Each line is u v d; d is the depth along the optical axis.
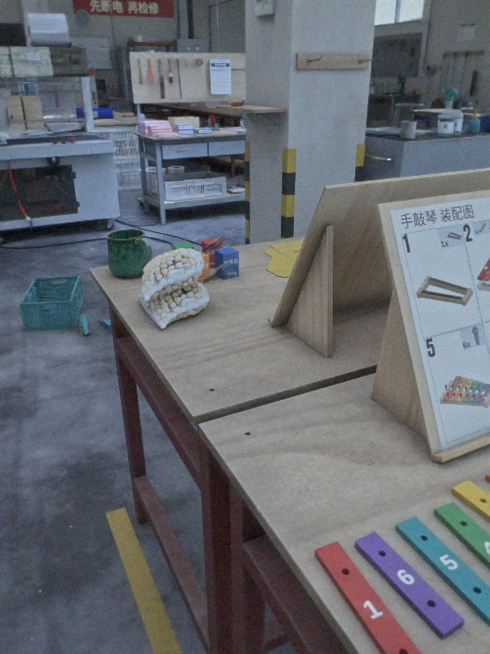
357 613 0.457
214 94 5.076
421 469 0.631
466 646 0.436
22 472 1.817
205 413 0.741
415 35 10.065
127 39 12.136
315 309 0.880
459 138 2.980
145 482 1.508
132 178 6.279
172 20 12.400
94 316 2.990
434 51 9.768
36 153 4.035
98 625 1.309
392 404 0.729
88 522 1.611
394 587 0.483
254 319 1.021
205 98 5.052
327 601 0.474
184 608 1.349
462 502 0.582
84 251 4.100
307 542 0.534
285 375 0.830
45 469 1.830
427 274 0.659
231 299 1.113
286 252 1.398
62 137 4.561
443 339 0.660
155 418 2.097
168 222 4.889
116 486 1.751
